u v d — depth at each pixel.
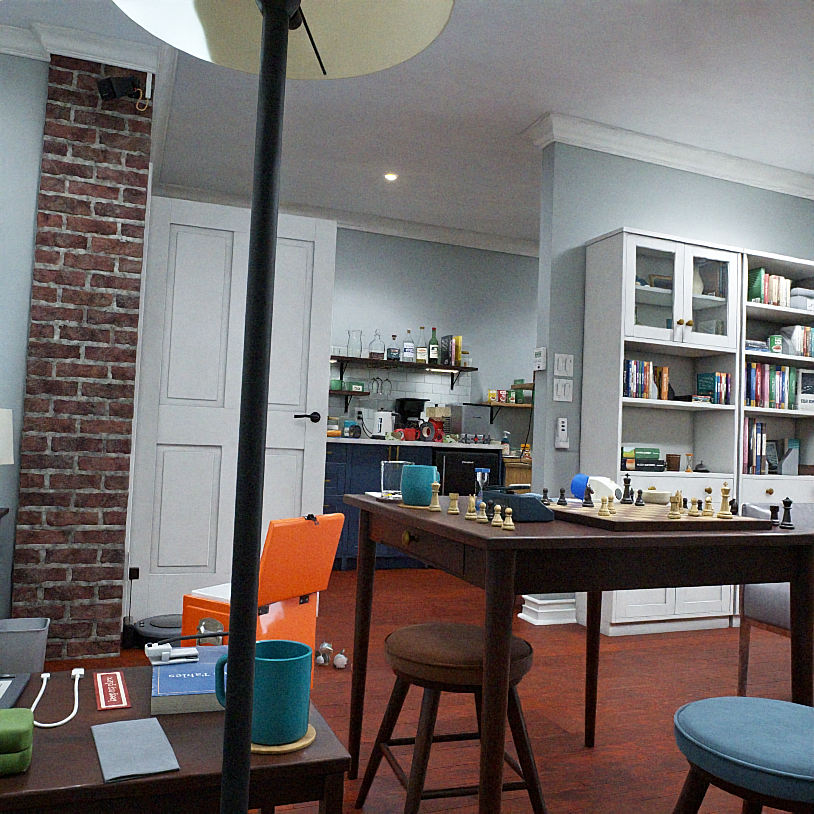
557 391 3.793
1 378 2.812
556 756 2.121
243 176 4.877
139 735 0.829
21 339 2.842
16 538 2.747
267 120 0.593
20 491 2.758
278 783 0.789
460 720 2.371
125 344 2.909
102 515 2.863
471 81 3.457
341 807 0.806
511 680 1.571
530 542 1.237
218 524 3.487
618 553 1.362
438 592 4.389
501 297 6.112
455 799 1.838
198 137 4.254
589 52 3.151
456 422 5.571
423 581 4.714
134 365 2.922
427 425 5.298
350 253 5.641
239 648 0.573
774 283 3.984
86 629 2.826
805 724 1.201
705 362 4.034
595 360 3.745
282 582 2.355
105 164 2.901
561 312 3.830
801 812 1.056
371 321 5.688
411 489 1.665
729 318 3.822
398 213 5.540
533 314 6.220
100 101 2.900
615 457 3.548
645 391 3.644
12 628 2.524
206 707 0.918
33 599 2.762
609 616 3.518
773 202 4.406
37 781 0.714
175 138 4.281
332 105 3.773
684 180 4.158
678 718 1.263
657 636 3.551
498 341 6.089
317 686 2.637
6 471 2.810
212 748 0.812
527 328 6.194
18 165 2.853
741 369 3.843
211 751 0.804
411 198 5.183
